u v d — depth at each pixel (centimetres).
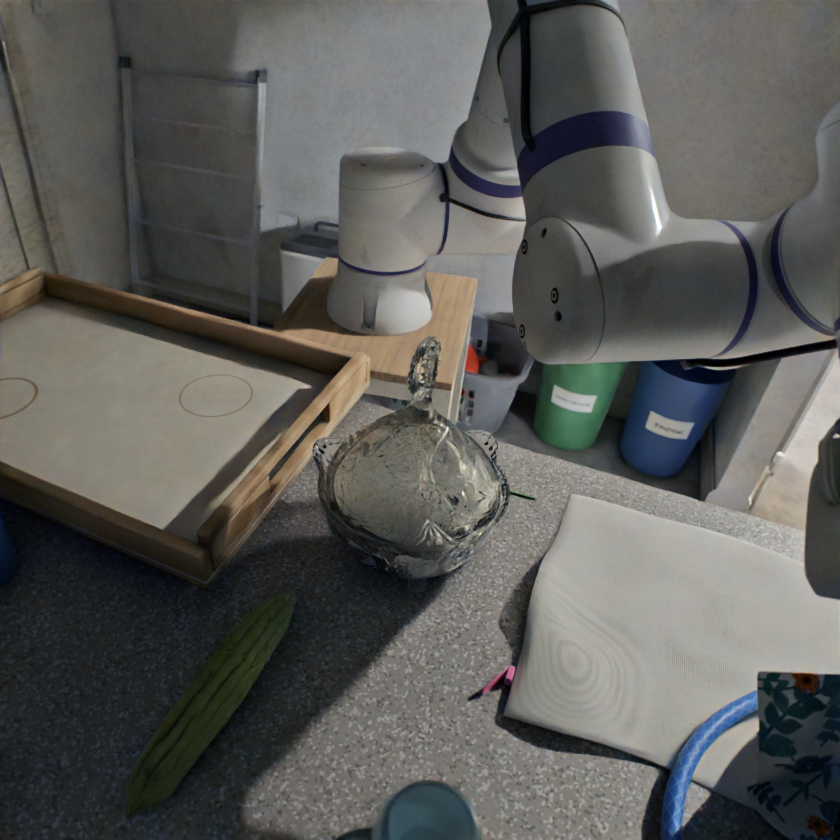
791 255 37.8
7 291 76.6
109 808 37.2
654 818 39.1
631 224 38.3
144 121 232.4
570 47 40.9
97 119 220.9
